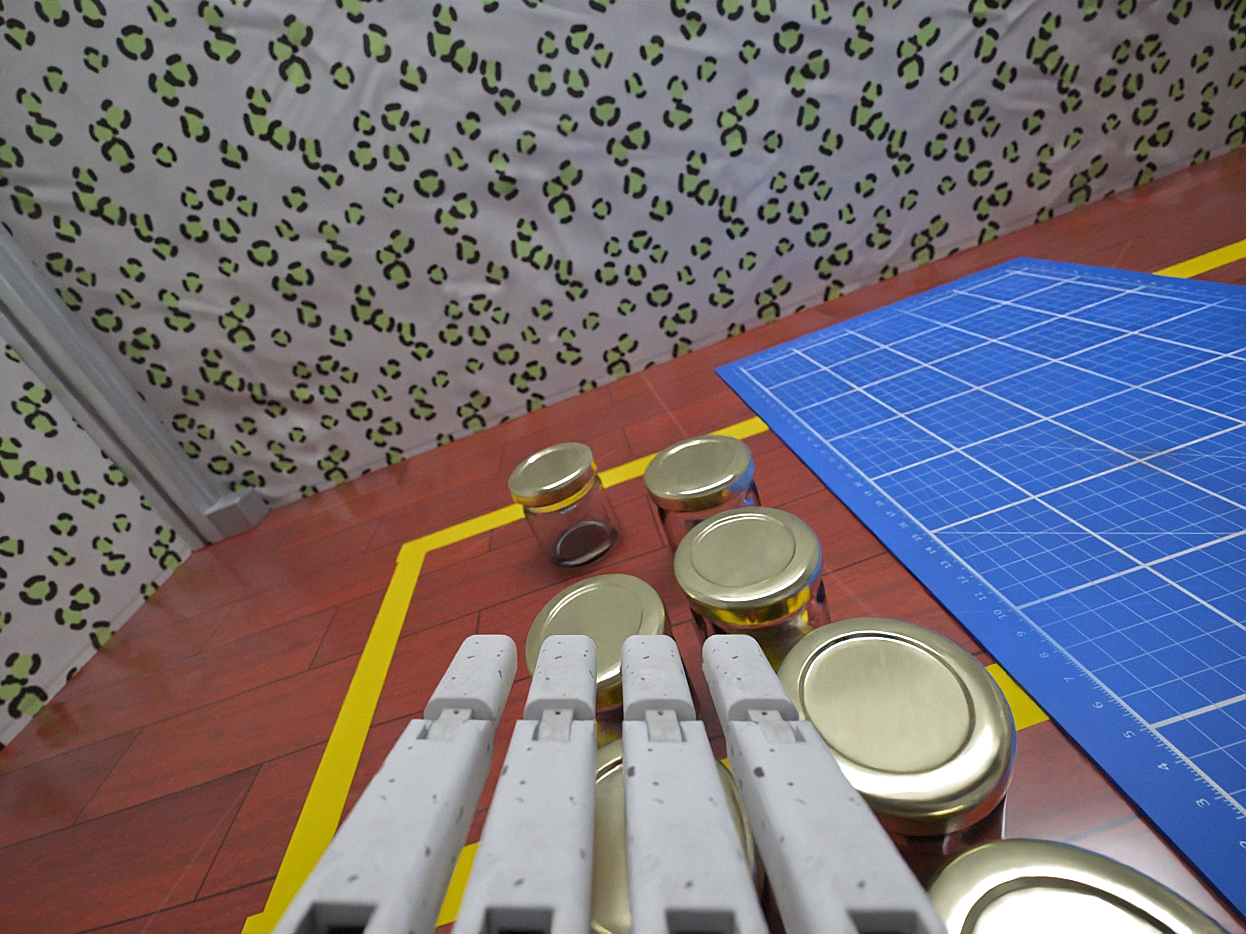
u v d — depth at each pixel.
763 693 0.101
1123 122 0.500
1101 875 0.088
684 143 0.472
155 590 0.507
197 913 0.204
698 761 0.081
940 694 0.124
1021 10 0.451
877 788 0.111
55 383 0.471
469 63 0.430
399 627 0.320
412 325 0.519
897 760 0.115
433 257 0.494
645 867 0.062
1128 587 0.185
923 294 0.471
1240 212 0.402
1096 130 0.501
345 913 0.057
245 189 0.454
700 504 0.231
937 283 0.489
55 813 0.282
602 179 0.479
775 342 0.502
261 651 0.351
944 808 0.105
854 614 0.219
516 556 0.343
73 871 0.243
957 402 0.315
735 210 0.502
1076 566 0.199
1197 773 0.137
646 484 0.251
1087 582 0.192
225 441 0.553
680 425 0.422
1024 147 0.501
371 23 0.412
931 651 0.133
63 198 0.442
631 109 0.456
